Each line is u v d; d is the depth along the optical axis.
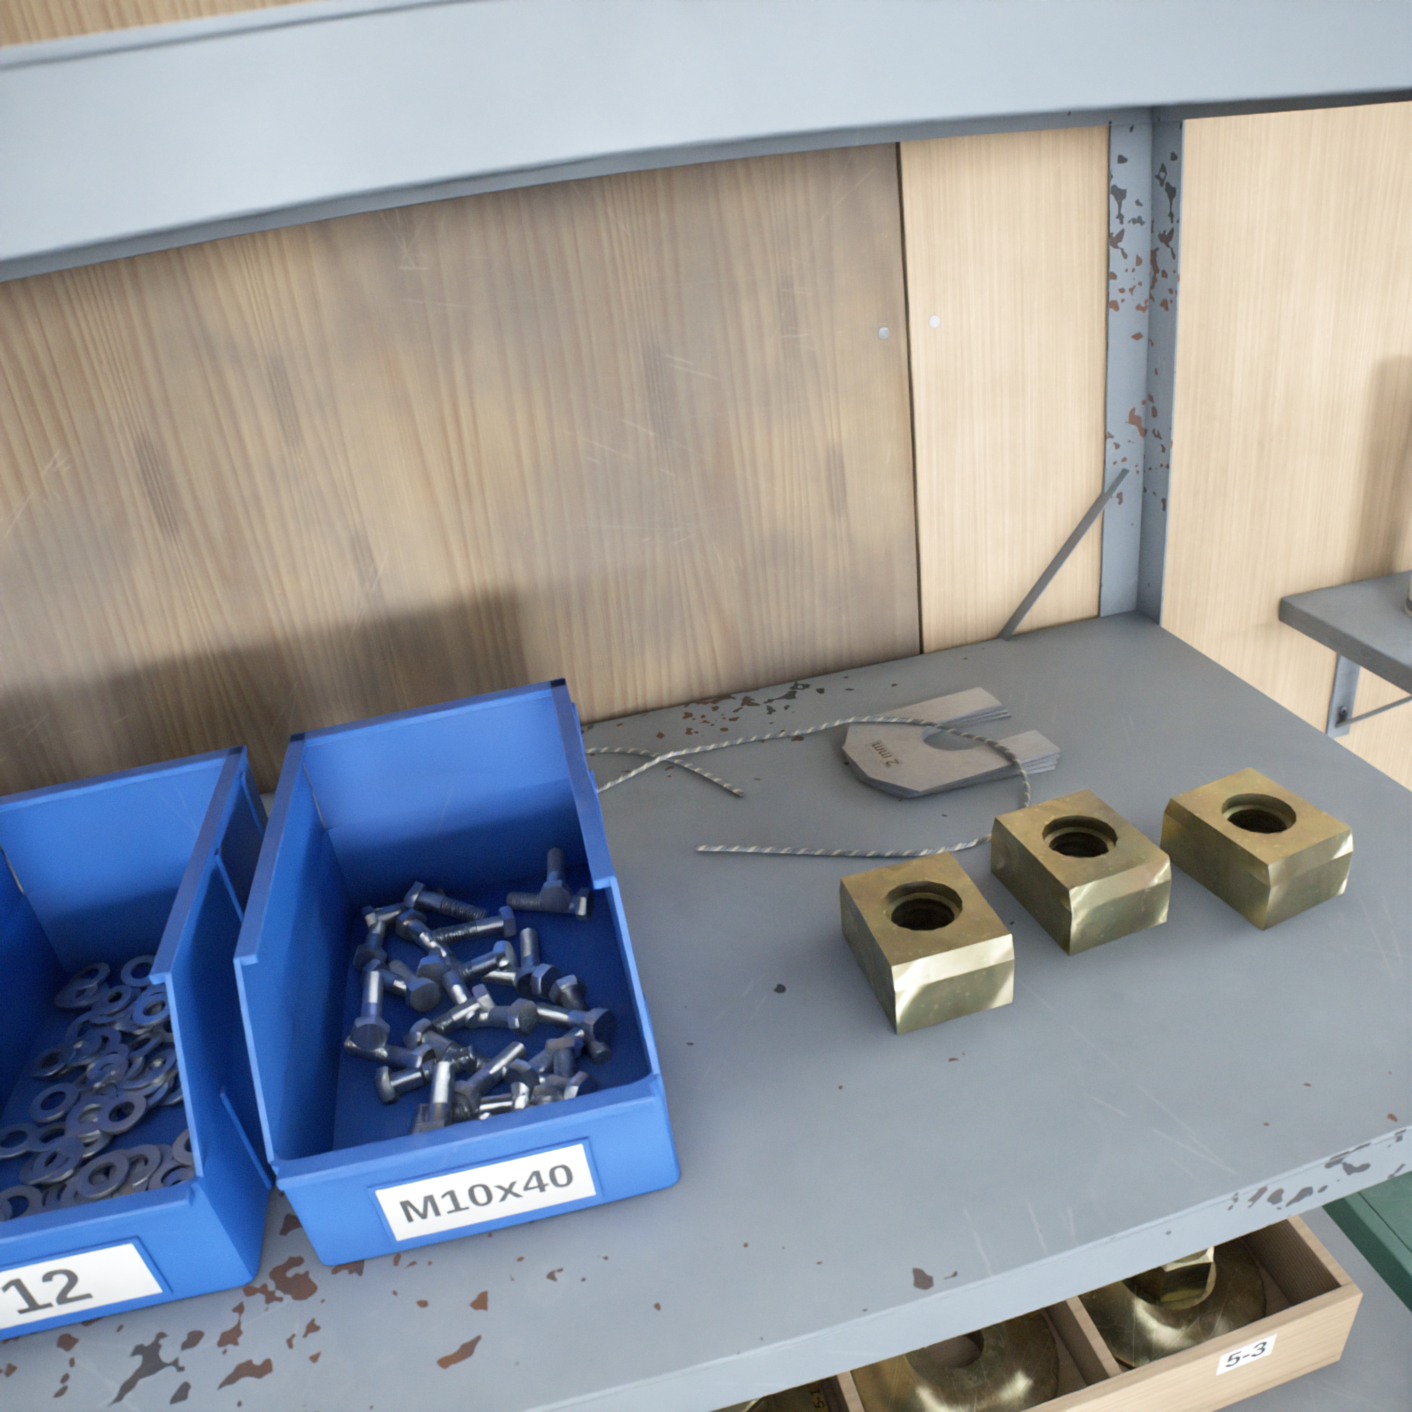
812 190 0.668
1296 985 0.473
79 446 0.629
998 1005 0.489
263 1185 0.427
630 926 0.574
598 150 0.187
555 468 0.708
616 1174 0.408
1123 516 0.818
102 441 0.631
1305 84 0.210
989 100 0.198
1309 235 0.757
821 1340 0.360
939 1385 0.636
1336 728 0.965
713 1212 0.408
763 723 0.758
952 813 0.633
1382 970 0.472
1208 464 0.821
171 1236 0.372
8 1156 0.450
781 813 0.655
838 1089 0.457
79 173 0.169
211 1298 0.390
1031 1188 0.399
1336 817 0.580
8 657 0.672
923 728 0.710
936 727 0.708
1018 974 0.506
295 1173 0.366
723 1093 0.463
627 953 0.405
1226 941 0.505
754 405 0.721
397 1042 0.506
